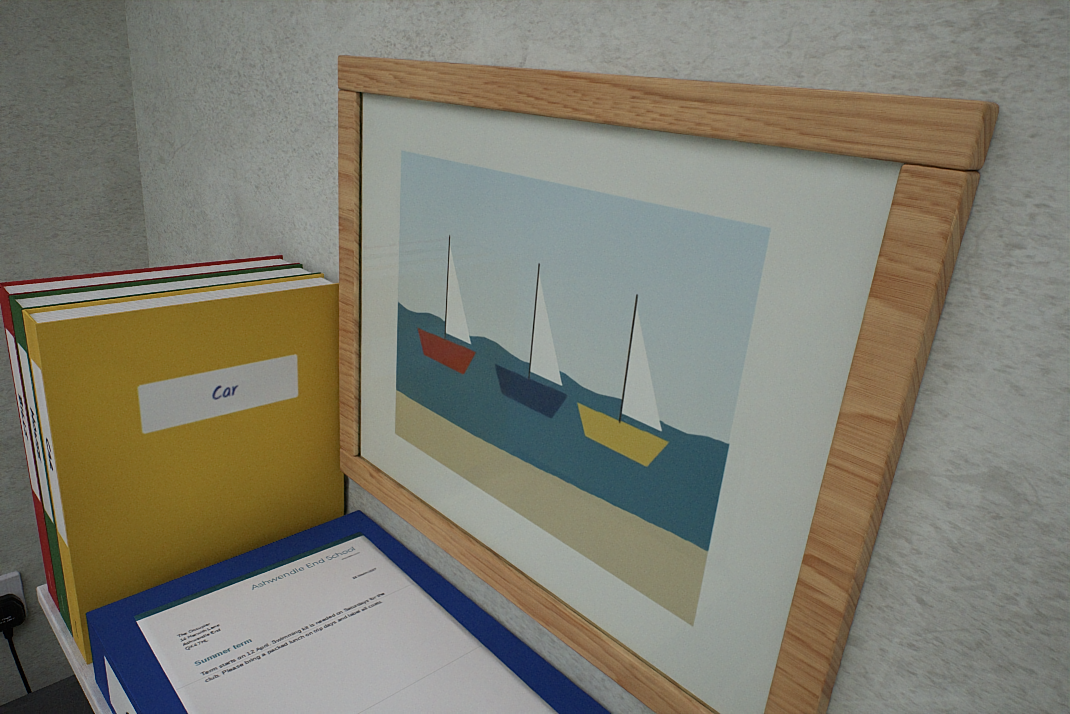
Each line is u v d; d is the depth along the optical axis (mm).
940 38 324
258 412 688
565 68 477
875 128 328
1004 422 333
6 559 1115
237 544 716
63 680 1045
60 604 689
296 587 656
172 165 989
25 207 997
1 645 1148
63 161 1011
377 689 556
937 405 352
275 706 533
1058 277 309
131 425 609
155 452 631
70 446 581
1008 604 346
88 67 999
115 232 1084
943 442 353
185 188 971
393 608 641
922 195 319
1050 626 335
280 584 658
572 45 470
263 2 738
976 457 344
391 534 749
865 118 330
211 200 918
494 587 600
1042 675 341
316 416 736
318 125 706
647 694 497
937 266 321
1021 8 301
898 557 379
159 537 657
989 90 314
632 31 436
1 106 946
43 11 947
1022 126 308
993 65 312
